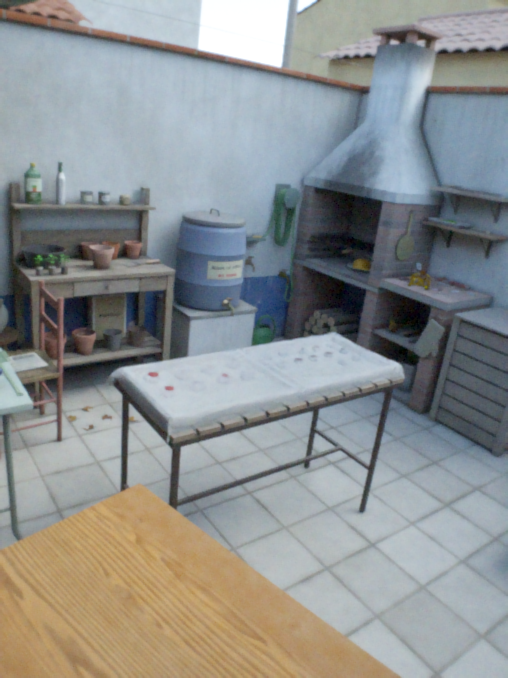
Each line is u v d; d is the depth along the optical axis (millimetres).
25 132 3154
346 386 2228
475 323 3353
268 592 924
